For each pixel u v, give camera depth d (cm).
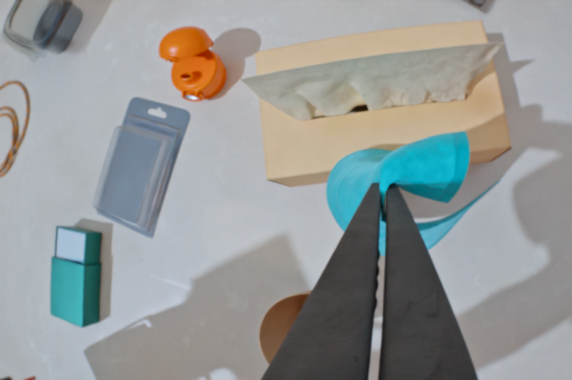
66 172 56.9
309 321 8.3
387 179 16.1
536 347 39.9
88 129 56.3
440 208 44.1
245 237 49.3
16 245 59.3
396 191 15.8
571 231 39.8
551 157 41.0
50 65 59.7
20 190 59.6
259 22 50.6
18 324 58.7
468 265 42.9
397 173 16.2
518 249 41.5
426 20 45.4
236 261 49.4
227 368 48.9
